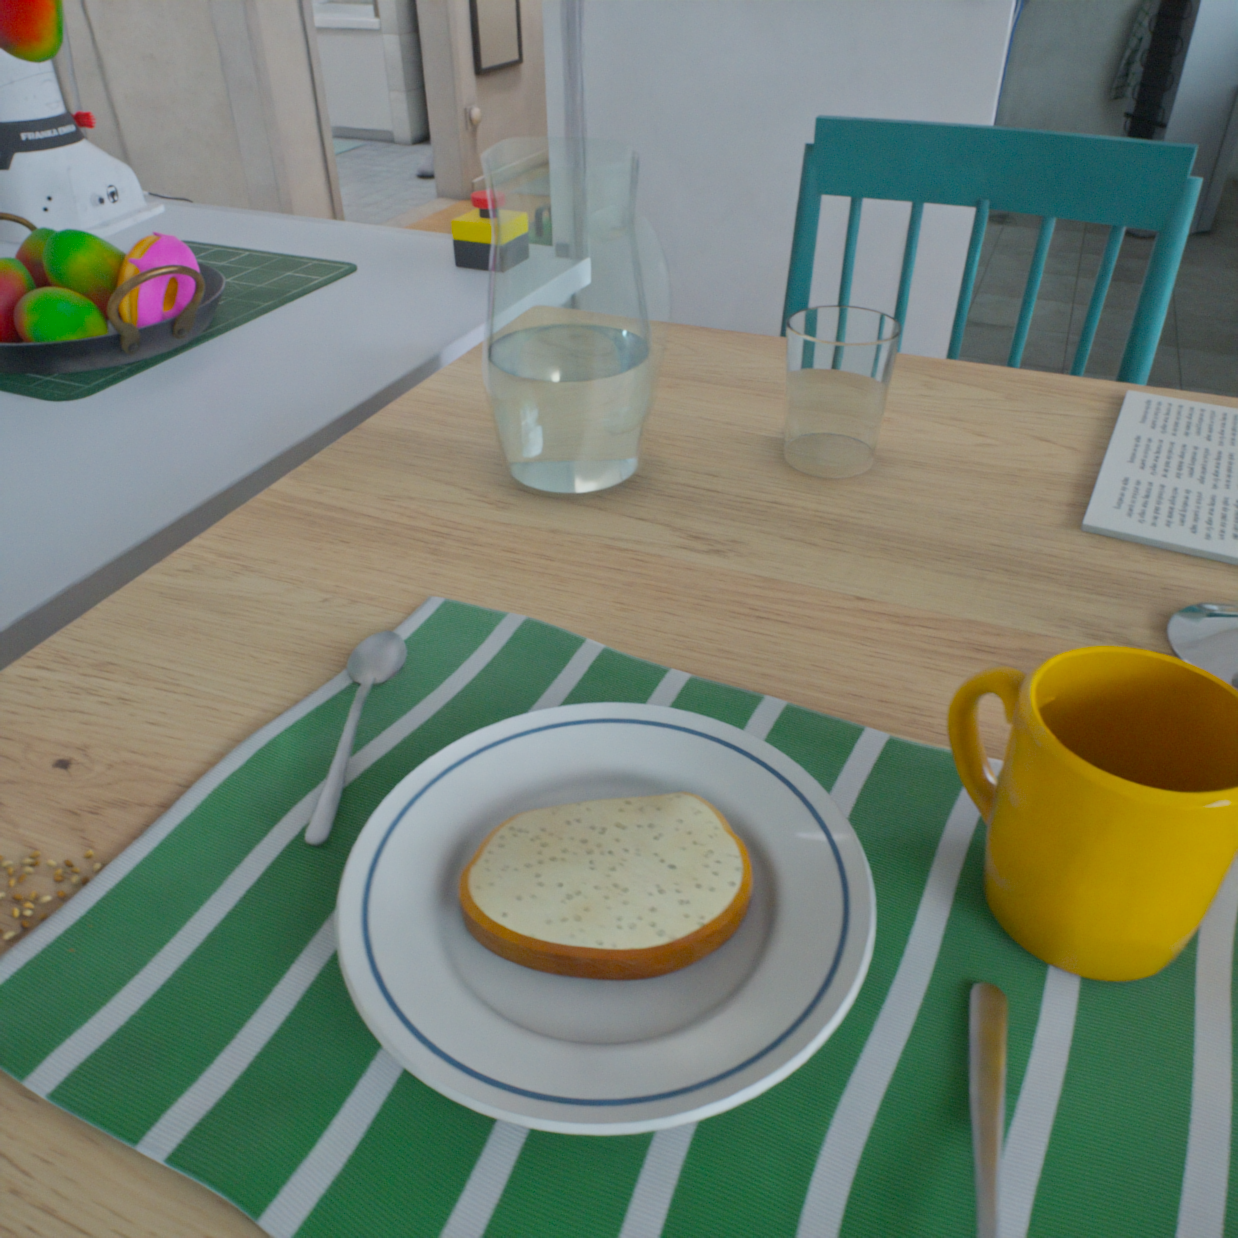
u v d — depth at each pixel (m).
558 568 0.609
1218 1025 0.360
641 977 0.368
